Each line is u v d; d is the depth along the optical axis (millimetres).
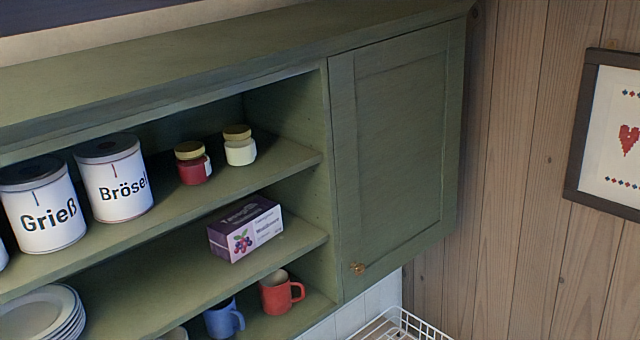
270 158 1141
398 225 1422
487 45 1471
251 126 1313
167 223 938
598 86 1278
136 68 896
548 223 1536
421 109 1331
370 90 1182
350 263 1317
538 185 1514
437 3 1245
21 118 706
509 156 1550
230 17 1257
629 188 1313
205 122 1264
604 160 1333
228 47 988
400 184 1370
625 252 1395
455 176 1526
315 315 1304
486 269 1780
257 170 1094
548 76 1374
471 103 1580
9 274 825
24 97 789
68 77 873
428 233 1523
